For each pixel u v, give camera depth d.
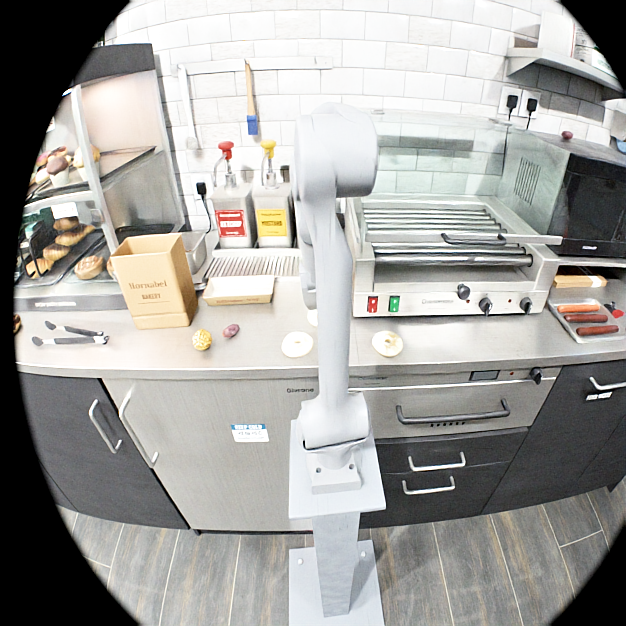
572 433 0.961
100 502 1.048
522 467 1.044
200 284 0.916
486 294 0.789
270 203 0.976
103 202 0.685
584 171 0.762
